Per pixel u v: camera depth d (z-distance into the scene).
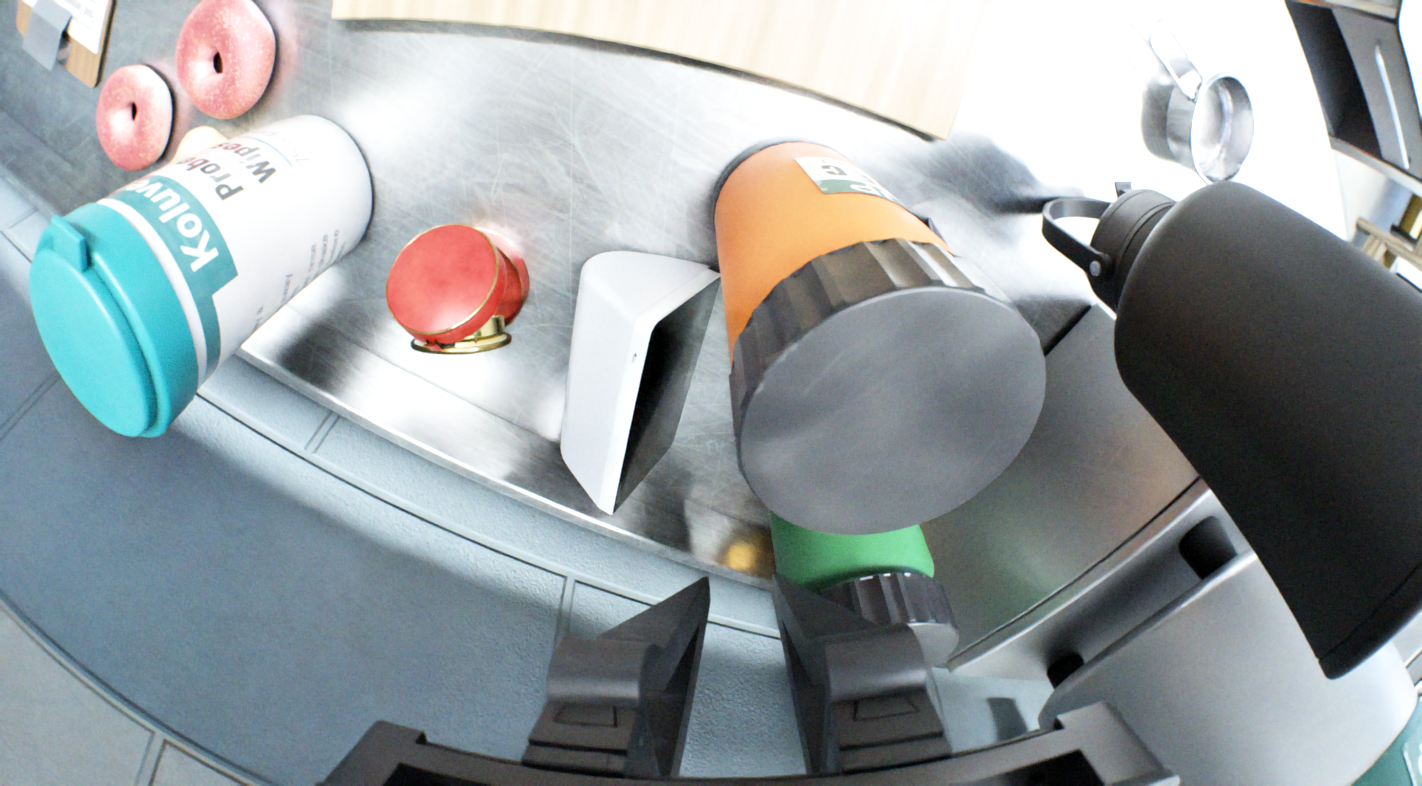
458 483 0.336
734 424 0.139
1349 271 0.080
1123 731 0.056
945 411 0.131
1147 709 0.174
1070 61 0.232
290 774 0.142
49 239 0.085
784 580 0.151
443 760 0.069
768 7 0.218
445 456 0.327
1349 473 0.069
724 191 0.259
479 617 0.275
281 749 0.148
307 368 0.296
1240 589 0.165
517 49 0.236
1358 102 0.351
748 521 0.461
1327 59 0.347
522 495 0.348
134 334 0.113
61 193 0.190
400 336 0.338
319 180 0.220
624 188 0.286
